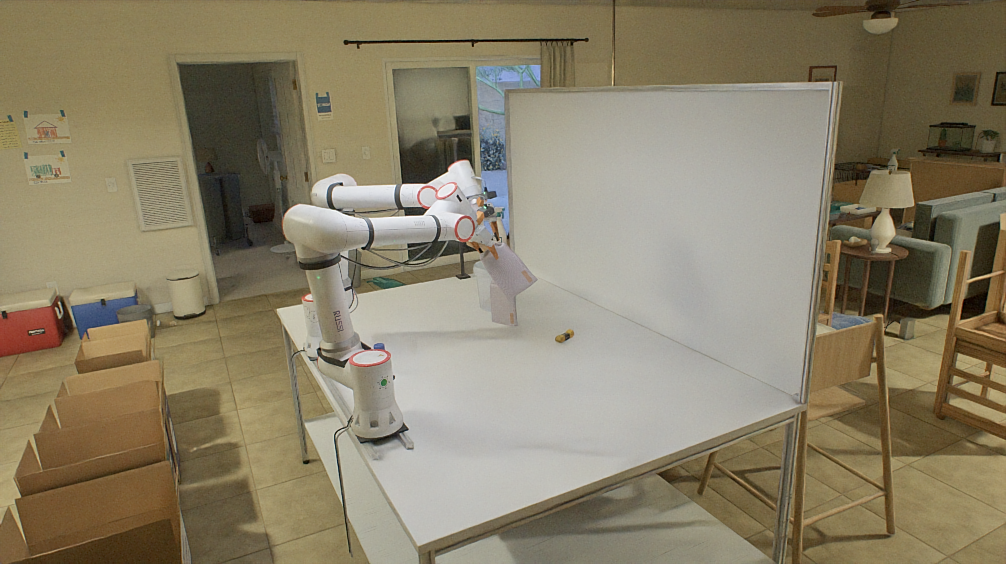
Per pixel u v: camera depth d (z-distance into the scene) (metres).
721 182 2.120
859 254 4.429
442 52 6.132
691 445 1.764
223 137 9.713
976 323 3.308
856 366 2.399
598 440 1.808
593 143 2.710
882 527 2.612
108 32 4.924
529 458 1.735
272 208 9.318
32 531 2.161
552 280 3.209
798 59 8.217
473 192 2.232
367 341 2.582
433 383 2.195
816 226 1.810
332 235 1.660
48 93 4.849
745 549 2.201
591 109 2.681
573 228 2.959
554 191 3.049
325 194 2.232
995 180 6.474
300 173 6.080
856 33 8.576
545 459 1.727
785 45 8.059
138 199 5.254
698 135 2.175
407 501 1.575
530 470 1.681
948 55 8.297
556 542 2.274
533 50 6.546
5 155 4.822
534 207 3.244
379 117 6.015
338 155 5.932
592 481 1.624
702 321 2.312
